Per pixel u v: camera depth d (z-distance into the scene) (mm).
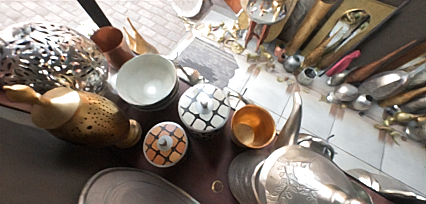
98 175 163
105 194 154
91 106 181
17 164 128
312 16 1207
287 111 1273
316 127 1224
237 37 1545
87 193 136
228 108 241
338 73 1313
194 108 237
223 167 291
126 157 296
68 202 125
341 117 1258
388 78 1100
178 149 240
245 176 213
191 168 290
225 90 1343
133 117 327
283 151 141
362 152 1153
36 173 132
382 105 1285
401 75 1129
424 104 1172
